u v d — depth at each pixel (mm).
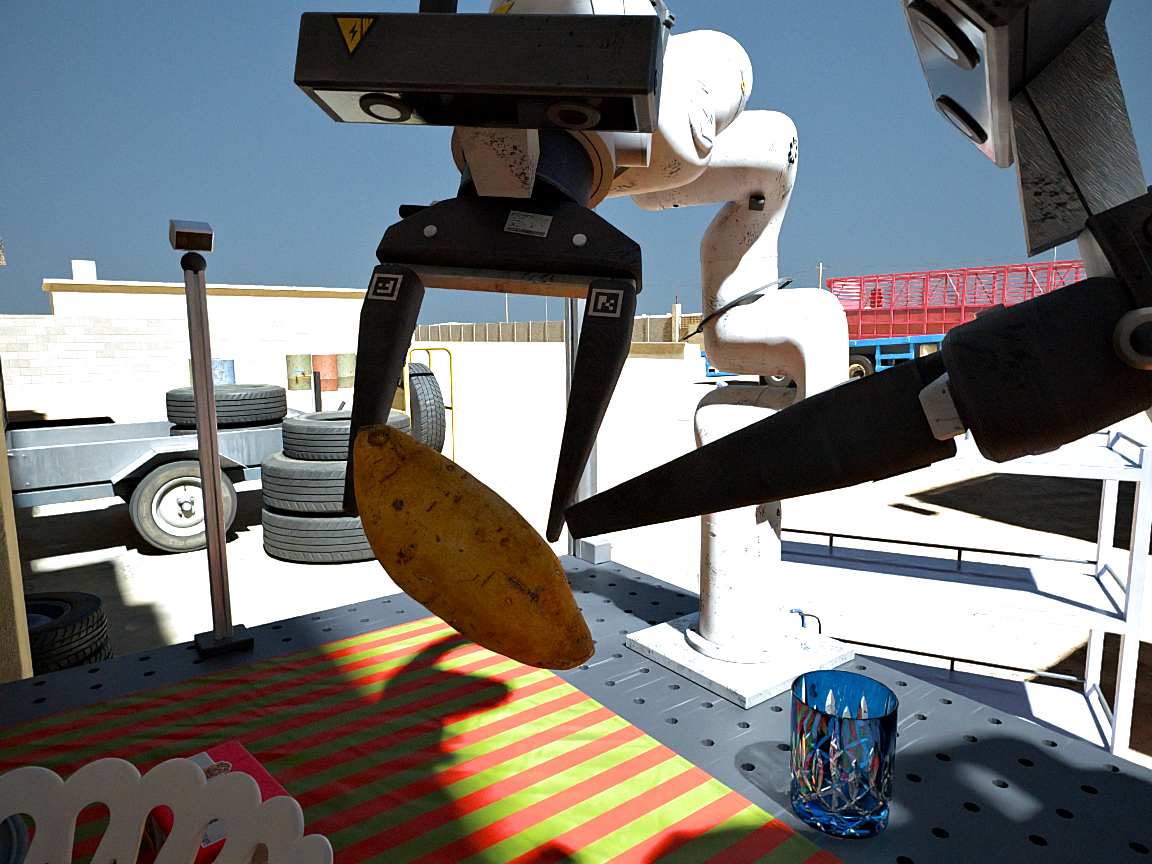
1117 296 136
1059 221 155
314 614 1025
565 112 243
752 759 668
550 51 232
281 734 714
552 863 537
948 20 131
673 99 382
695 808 598
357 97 251
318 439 4165
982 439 128
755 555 824
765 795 615
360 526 4134
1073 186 153
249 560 4246
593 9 322
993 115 168
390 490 250
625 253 290
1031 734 705
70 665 2572
